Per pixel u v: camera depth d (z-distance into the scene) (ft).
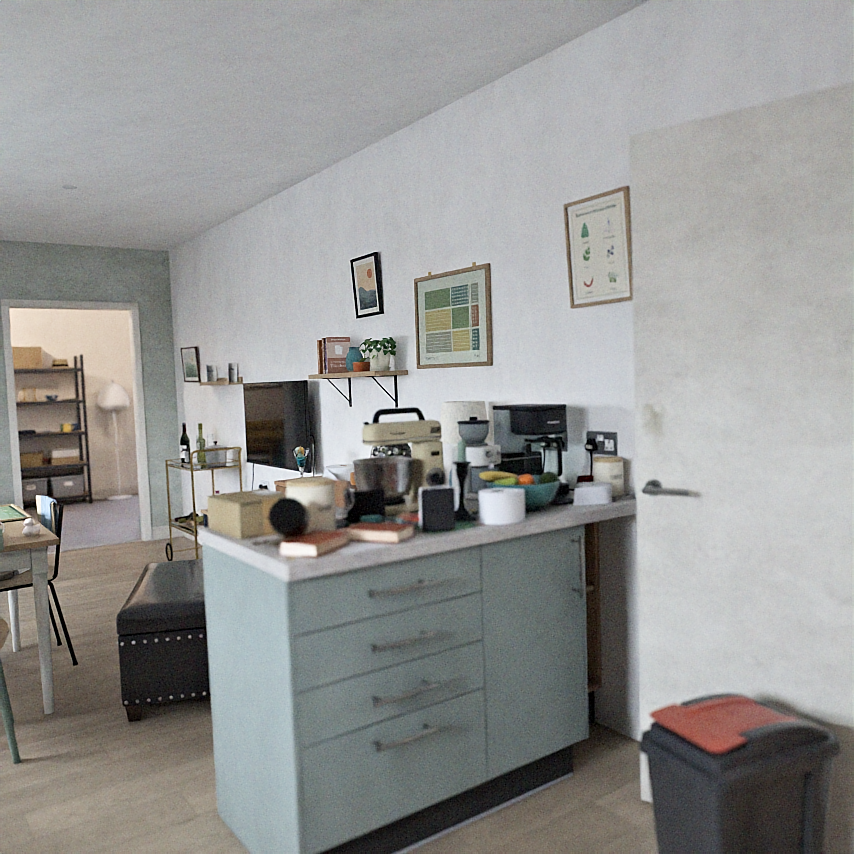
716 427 7.104
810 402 6.575
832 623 6.588
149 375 22.331
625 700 9.309
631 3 8.411
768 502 6.856
